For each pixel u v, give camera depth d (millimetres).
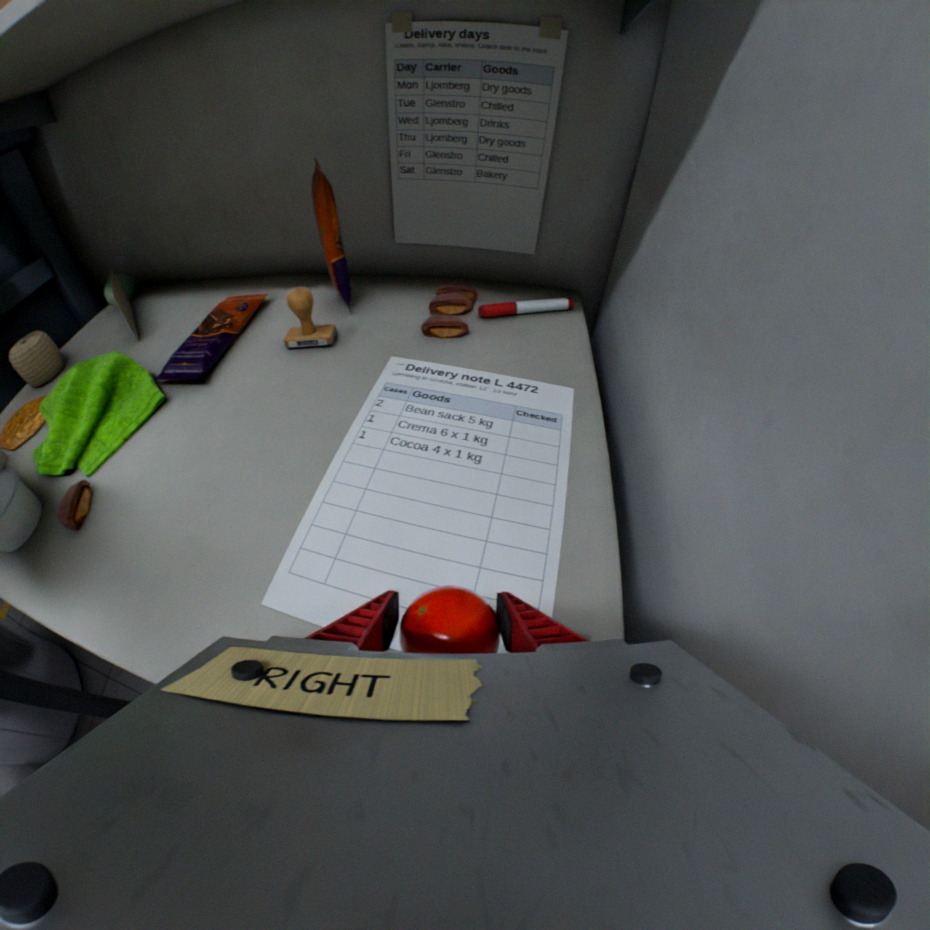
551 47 291
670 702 52
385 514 307
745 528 177
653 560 286
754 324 178
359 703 54
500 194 447
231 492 316
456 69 324
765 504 163
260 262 567
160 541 282
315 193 359
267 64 320
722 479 205
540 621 124
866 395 103
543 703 56
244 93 348
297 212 495
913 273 77
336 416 373
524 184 431
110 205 465
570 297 530
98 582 253
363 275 563
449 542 293
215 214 495
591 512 311
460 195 455
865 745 75
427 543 292
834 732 90
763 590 153
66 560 262
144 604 248
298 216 500
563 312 502
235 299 481
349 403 384
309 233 523
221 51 299
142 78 308
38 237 404
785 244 146
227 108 363
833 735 90
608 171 402
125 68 290
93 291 618
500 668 68
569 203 447
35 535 273
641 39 266
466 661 71
